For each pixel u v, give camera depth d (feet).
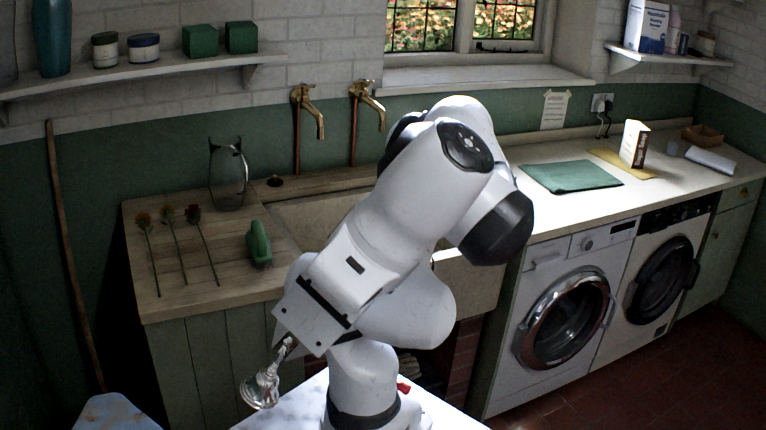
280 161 6.208
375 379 2.781
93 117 5.019
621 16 7.560
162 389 4.448
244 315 4.504
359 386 2.778
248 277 4.555
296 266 2.718
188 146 5.639
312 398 3.562
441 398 6.844
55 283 5.517
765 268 8.363
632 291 7.130
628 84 8.241
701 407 7.120
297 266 2.716
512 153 7.333
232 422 4.974
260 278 4.557
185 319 4.263
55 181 4.915
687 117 9.353
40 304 5.517
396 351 7.169
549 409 7.243
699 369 7.884
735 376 7.673
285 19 5.513
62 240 5.370
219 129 5.719
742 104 8.388
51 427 5.381
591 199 6.283
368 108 6.412
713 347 8.361
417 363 6.839
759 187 8.174
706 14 8.412
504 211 1.997
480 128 2.654
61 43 4.135
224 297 4.294
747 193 7.813
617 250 6.657
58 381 6.014
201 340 4.417
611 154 7.621
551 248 5.961
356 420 2.881
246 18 5.324
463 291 5.567
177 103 5.385
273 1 5.368
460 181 1.711
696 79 9.096
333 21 5.755
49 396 5.787
